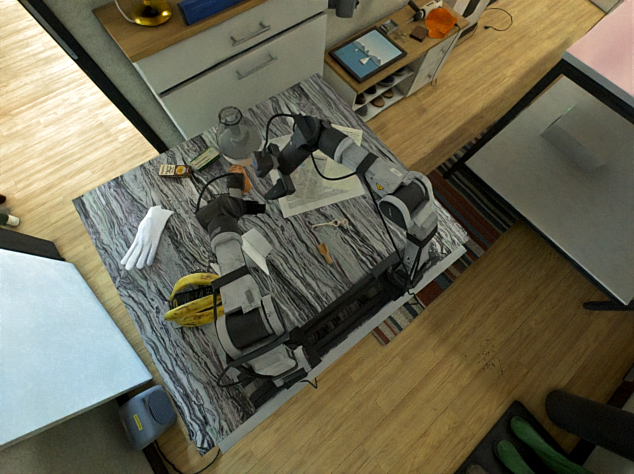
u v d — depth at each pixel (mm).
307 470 1261
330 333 755
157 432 1120
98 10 771
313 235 887
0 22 2066
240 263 420
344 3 1153
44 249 1441
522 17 2363
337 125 1028
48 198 1630
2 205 1603
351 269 857
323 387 1374
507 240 1680
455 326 1500
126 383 1169
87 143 1764
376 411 1350
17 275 1118
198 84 926
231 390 734
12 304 997
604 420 1126
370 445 1303
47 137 1764
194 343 767
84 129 1797
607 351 1494
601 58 920
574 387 1428
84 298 1364
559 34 2314
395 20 1604
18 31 2045
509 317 1529
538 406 1391
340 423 1327
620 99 904
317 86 1091
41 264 1289
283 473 1253
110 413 1190
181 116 982
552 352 1479
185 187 921
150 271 826
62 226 1579
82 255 1531
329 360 772
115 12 771
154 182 922
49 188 1651
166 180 927
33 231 1562
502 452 1277
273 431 1304
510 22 2335
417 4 1659
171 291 810
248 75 988
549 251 1669
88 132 1790
